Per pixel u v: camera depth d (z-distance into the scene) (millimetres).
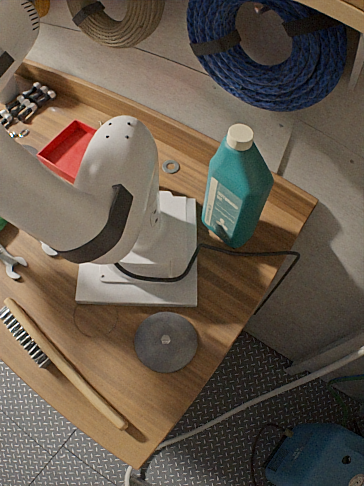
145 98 694
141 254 536
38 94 811
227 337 573
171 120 683
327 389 1212
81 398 531
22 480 1144
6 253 633
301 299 937
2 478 1138
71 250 322
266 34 415
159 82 631
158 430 509
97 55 662
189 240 629
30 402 1303
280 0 301
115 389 539
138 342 561
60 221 287
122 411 523
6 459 1182
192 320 587
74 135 759
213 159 509
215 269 624
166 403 528
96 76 724
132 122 379
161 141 749
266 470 1078
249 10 397
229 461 1197
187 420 1278
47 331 579
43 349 535
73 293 609
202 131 673
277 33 403
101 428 510
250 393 1317
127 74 663
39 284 616
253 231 620
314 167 561
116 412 512
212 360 557
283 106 422
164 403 528
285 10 324
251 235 630
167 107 677
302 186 616
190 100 623
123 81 688
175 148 737
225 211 558
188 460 1205
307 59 352
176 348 546
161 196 579
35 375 546
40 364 529
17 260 627
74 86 768
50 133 769
